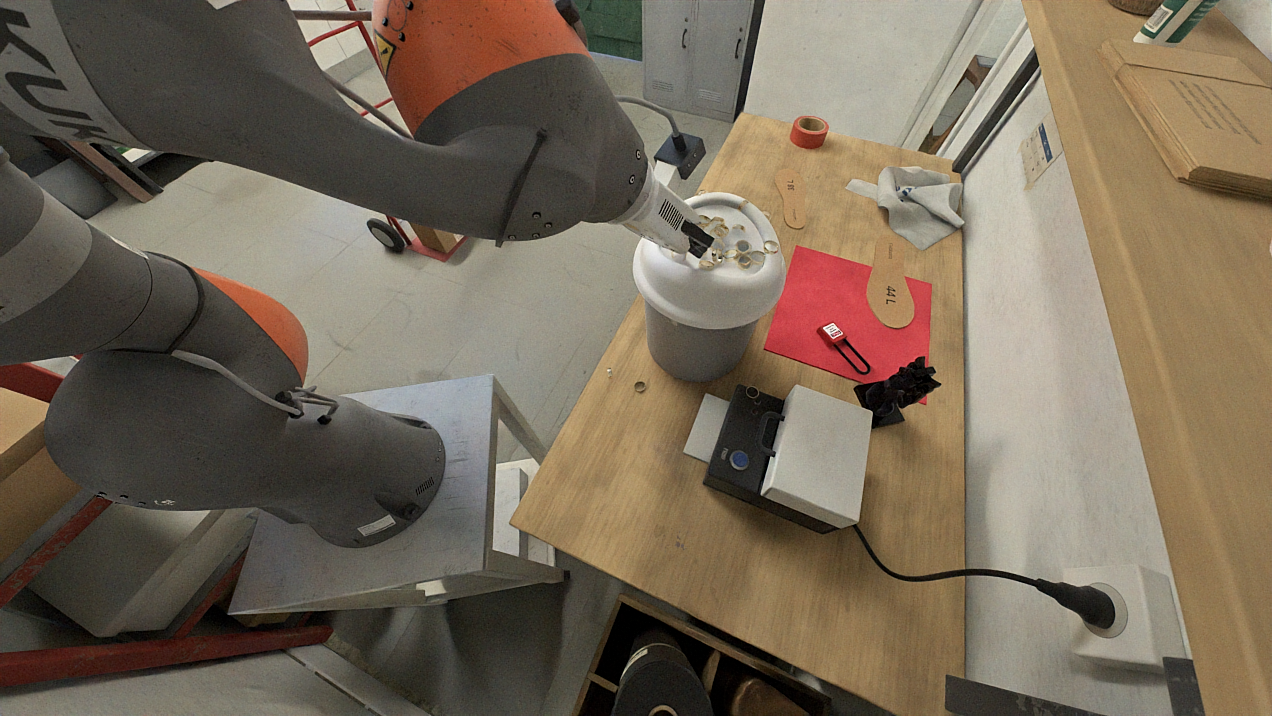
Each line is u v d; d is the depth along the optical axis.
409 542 0.676
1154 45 0.365
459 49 0.210
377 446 0.607
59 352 0.286
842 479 0.535
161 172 2.529
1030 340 0.655
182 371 0.374
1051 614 0.461
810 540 0.615
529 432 1.102
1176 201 0.259
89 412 0.341
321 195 2.410
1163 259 0.229
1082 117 0.316
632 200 0.355
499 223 0.252
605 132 0.279
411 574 0.650
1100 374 0.508
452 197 0.226
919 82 1.966
